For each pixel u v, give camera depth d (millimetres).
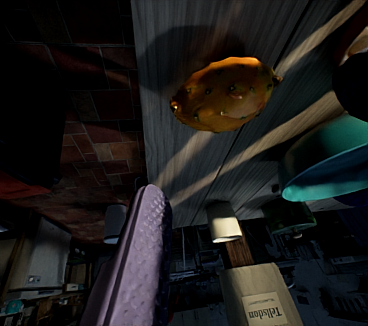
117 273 61
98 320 50
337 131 219
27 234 2127
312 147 234
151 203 92
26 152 727
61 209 2256
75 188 1871
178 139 266
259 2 143
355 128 209
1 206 1984
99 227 3064
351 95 69
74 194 1974
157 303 63
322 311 3270
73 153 1414
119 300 53
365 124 206
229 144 293
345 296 2855
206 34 156
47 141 910
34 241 2097
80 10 719
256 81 147
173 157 303
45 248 2273
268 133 282
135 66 921
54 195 1935
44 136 896
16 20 722
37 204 2058
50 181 860
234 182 417
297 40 171
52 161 890
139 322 54
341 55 169
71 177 1690
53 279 2410
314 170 354
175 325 3972
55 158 918
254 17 151
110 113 1144
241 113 157
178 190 414
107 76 946
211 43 163
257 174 398
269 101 228
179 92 173
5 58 825
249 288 788
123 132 1296
